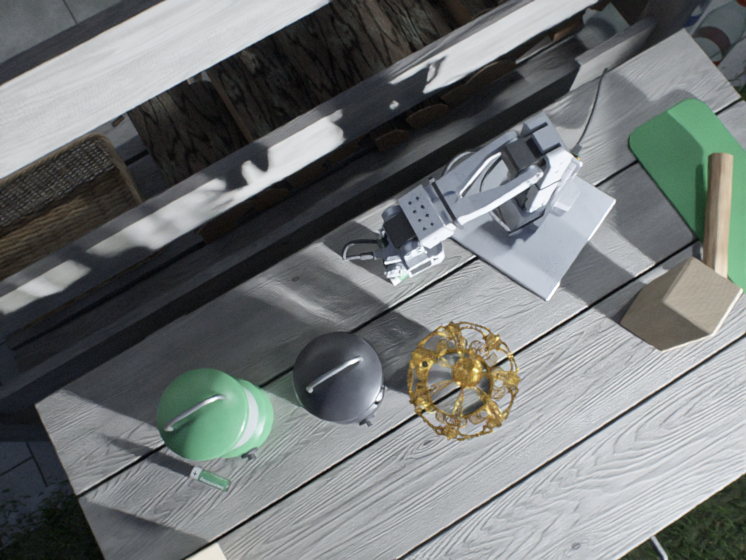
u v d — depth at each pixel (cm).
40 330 124.7
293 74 123.8
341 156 130.6
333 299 83.9
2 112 52.2
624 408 79.7
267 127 112.2
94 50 51.8
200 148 120.8
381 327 82.9
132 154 133.3
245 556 76.6
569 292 83.4
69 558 126.1
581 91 90.3
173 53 57.0
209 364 82.2
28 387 105.8
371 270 84.7
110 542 77.3
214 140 122.9
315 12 112.6
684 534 120.6
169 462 79.4
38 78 51.2
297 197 130.2
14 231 129.1
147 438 80.2
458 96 130.7
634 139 88.1
